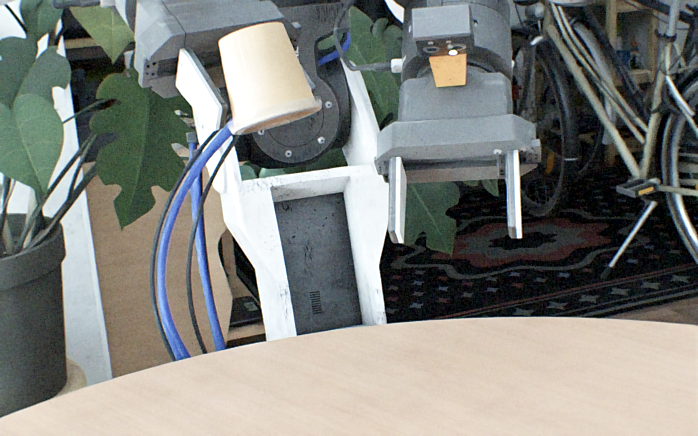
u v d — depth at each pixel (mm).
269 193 948
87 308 2050
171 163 1328
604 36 3656
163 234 891
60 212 1509
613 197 3841
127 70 1284
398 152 728
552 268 3113
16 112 1277
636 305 2777
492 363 807
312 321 993
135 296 2299
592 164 3850
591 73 3070
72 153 1961
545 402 737
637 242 3302
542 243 3358
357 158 1029
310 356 844
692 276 2966
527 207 3744
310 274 994
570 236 3411
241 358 850
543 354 818
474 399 749
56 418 764
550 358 809
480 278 3069
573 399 738
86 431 740
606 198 3834
